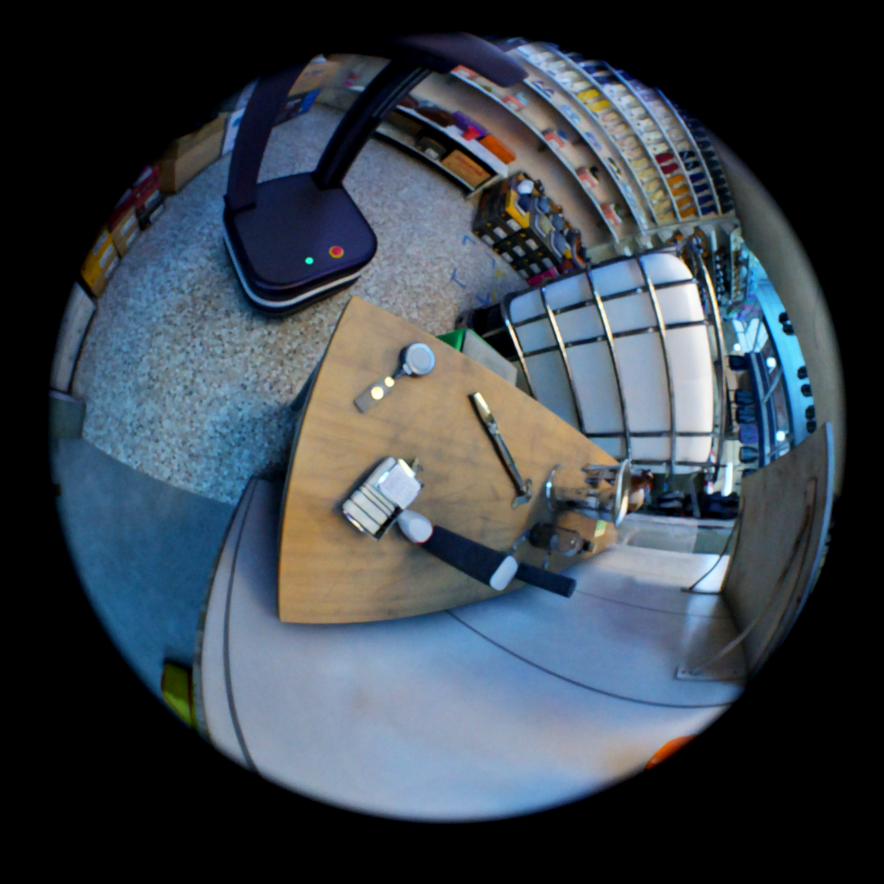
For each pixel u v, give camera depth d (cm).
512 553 30.3
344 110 62.3
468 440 26.6
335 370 18.1
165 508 43.4
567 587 25.5
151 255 27.3
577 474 34.5
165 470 45.4
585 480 32.7
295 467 16.0
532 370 110.5
